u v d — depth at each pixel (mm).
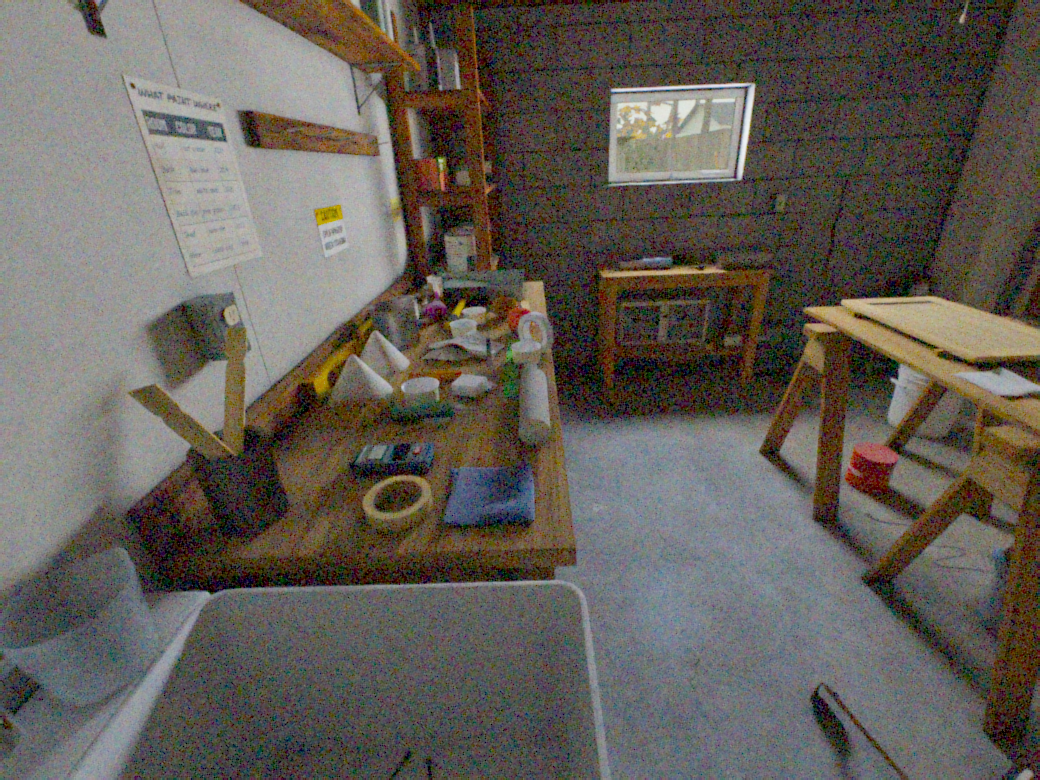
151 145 652
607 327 2764
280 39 1012
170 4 695
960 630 1361
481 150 1864
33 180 493
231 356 693
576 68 2488
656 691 1247
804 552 1662
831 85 2514
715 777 1064
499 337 1403
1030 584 1029
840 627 1390
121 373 593
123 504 589
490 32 2415
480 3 2384
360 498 732
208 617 565
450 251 2092
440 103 1792
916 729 1131
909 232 2852
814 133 2617
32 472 482
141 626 534
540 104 2558
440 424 936
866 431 2366
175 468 677
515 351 1190
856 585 1524
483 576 728
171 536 637
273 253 959
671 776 1070
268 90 959
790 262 2936
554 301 3049
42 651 483
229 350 693
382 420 962
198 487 692
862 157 2671
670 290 3016
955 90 2521
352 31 1089
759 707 1197
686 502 1936
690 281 2645
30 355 484
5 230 464
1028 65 2296
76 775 399
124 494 591
